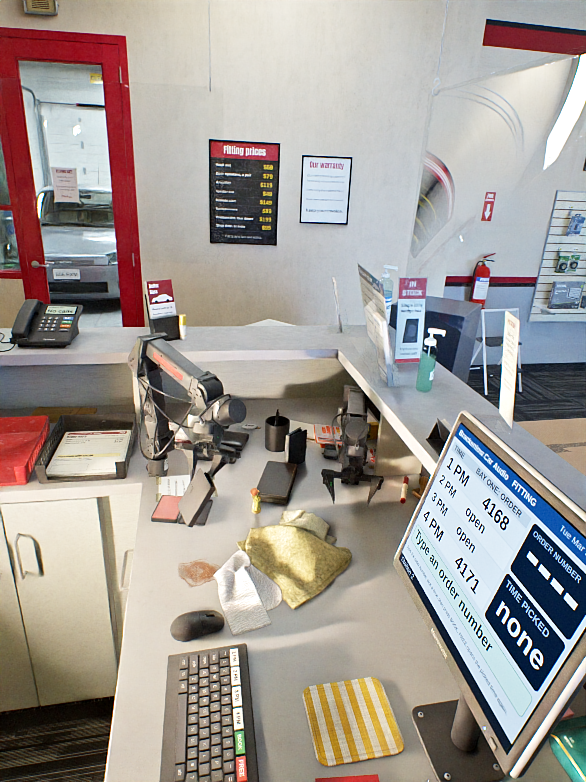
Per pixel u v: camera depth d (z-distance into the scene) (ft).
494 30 13.724
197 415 6.163
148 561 4.155
